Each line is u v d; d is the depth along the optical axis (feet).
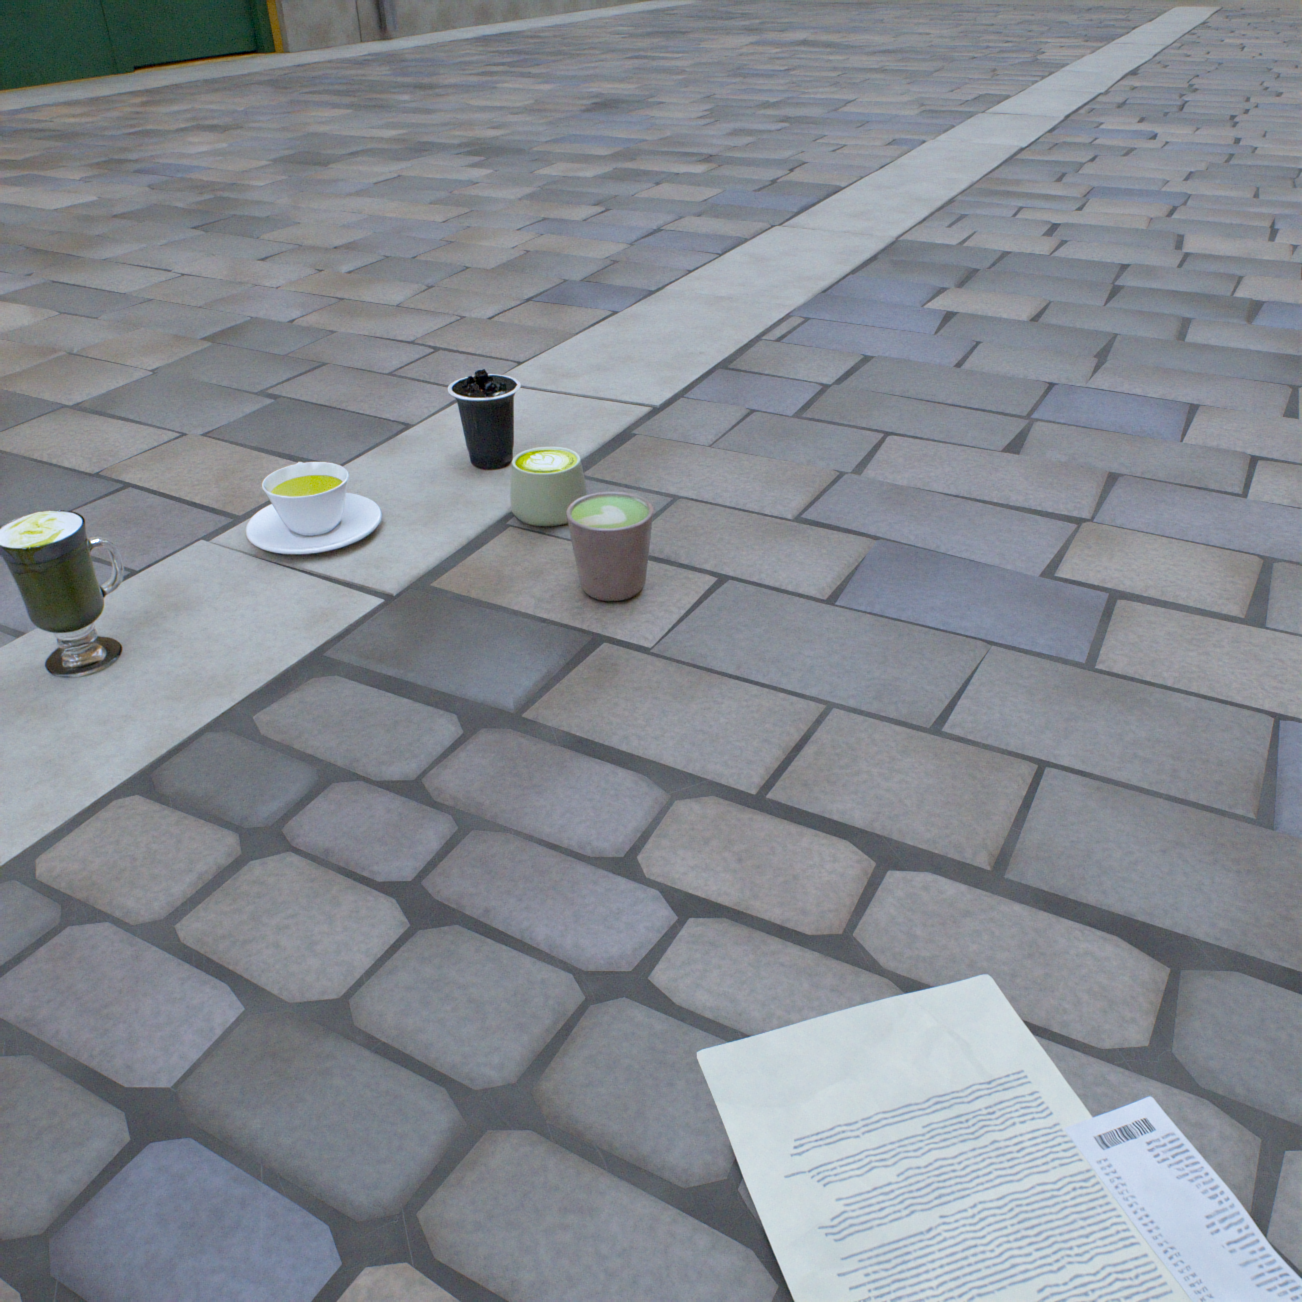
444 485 4.822
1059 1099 2.286
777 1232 2.074
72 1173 2.196
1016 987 2.531
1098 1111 2.265
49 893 2.859
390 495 4.748
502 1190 2.147
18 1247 2.094
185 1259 2.051
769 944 2.644
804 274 7.494
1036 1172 2.152
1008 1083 2.318
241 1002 2.559
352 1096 2.323
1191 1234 2.056
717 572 4.180
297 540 4.362
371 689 3.567
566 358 6.163
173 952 2.687
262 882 2.847
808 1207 2.111
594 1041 2.424
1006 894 2.794
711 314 6.782
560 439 5.222
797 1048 2.399
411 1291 2.002
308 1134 2.249
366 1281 2.021
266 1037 2.449
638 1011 2.494
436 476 4.901
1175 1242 2.038
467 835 3.008
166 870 2.883
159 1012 2.520
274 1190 2.179
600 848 2.935
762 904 2.757
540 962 2.632
